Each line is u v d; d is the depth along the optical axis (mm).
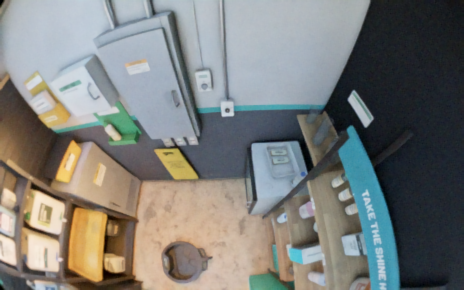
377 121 545
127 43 454
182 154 1315
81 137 1038
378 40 433
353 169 335
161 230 1608
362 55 558
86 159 987
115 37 437
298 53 666
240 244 1553
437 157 256
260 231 1630
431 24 157
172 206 1776
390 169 479
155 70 582
